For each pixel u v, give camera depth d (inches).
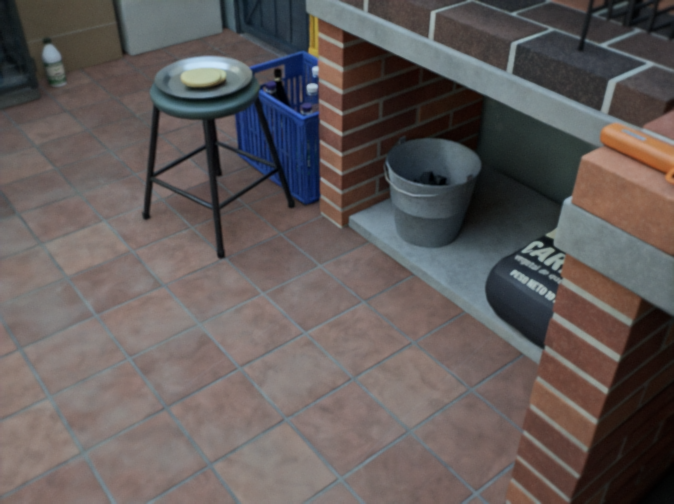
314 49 101.66
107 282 81.90
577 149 87.68
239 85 80.41
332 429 65.47
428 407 67.54
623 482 51.36
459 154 85.33
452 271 81.13
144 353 73.03
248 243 87.83
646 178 31.66
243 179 99.55
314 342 74.44
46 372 70.98
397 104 85.42
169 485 60.83
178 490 60.44
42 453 63.42
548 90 55.67
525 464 47.43
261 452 63.47
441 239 83.84
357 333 75.38
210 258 85.45
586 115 53.27
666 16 61.05
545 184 93.85
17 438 64.70
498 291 72.07
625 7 62.85
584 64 53.18
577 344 39.18
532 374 70.90
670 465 59.68
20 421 66.20
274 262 84.87
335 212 89.74
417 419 66.41
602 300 36.53
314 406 67.59
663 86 50.14
